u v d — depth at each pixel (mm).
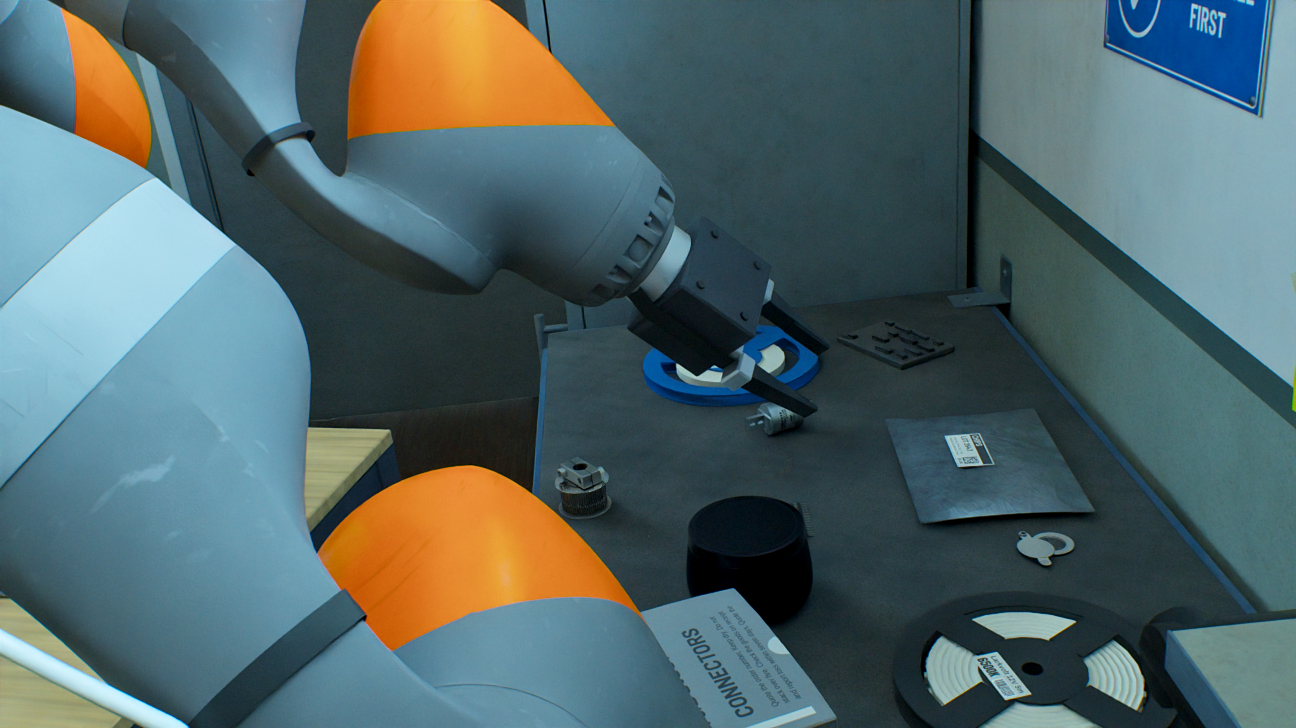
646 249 751
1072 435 1096
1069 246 1183
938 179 1442
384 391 3536
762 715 725
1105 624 828
